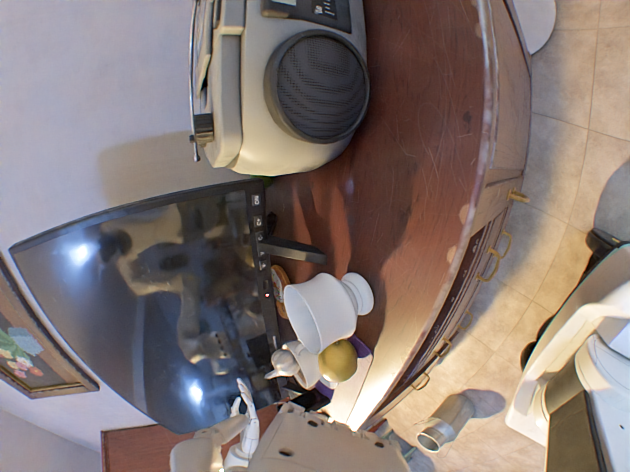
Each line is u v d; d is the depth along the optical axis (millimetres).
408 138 146
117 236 209
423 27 94
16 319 196
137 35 221
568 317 210
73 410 357
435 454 901
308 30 97
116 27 179
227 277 324
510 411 273
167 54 285
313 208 298
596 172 211
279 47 98
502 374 570
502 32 103
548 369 239
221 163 180
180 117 369
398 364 212
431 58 103
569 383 131
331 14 102
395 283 196
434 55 100
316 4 94
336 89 127
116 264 219
